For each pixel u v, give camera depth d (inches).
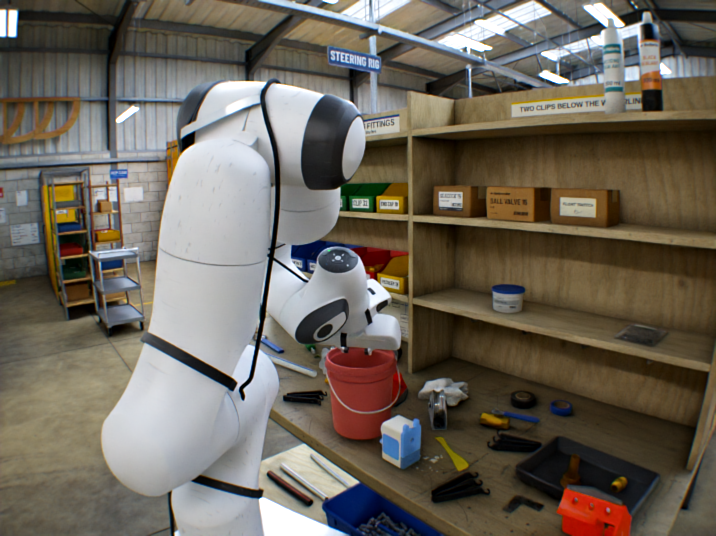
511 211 46.26
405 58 508.90
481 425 44.38
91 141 333.64
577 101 45.05
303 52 458.19
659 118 32.02
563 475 33.53
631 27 430.95
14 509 69.06
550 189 46.45
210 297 15.77
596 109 43.60
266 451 99.18
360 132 18.02
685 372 39.55
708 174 35.98
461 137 54.14
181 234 15.21
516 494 33.03
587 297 47.43
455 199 51.46
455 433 43.15
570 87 45.37
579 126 39.81
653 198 40.52
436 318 60.03
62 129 309.68
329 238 81.78
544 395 49.98
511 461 37.68
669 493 30.09
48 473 82.60
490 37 461.47
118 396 123.25
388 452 38.41
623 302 44.27
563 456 37.39
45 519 68.27
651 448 36.76
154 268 337.54
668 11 348.26
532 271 52.44
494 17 411.33
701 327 38.05
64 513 71.00
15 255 297.75
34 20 266.45
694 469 32.41
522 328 44.95
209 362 16.24
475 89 660.50
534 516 30.17
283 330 76.65
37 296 245.91
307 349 67.60
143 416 15.00
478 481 35.20
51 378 132.04
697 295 38.15
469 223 48.41
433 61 526.31
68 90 313.63
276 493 72.90
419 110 53.29
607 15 244.60
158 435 14.83
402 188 62.32
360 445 41.60
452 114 57.51
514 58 486.81
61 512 71.12
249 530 19.25
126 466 14.41
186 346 15.93
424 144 54.53
